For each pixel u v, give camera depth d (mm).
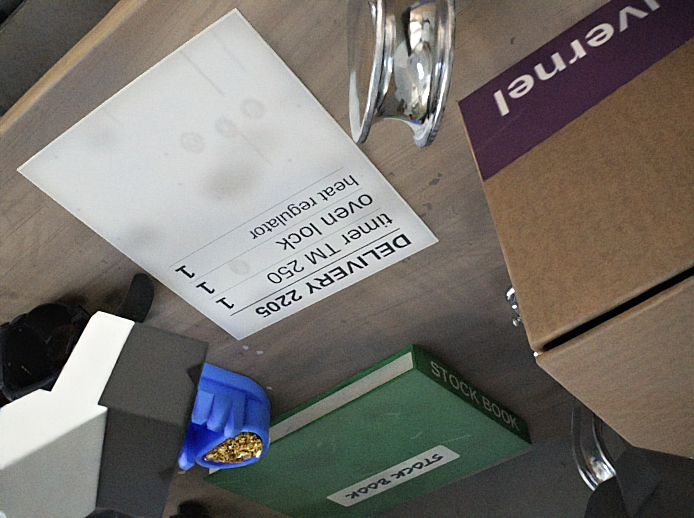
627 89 284
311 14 318
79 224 396
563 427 589
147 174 374
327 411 517
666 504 88
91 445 76
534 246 273
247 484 574
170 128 355
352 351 494
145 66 330
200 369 87
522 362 518
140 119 349
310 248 420
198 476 604
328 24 322
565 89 308
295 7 315
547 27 330
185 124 354
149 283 424
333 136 366
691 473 95
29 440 68
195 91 341
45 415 71
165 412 78
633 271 238
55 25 972
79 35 987
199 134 358
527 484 612
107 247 410
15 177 369
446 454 560
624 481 98
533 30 331
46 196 380
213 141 362
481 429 537
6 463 64
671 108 263
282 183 385
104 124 349
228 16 315
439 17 239
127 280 430
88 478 79
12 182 371
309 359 497
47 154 359
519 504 606
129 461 80
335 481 579
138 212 391
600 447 478
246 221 402
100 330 85
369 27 298
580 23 325
